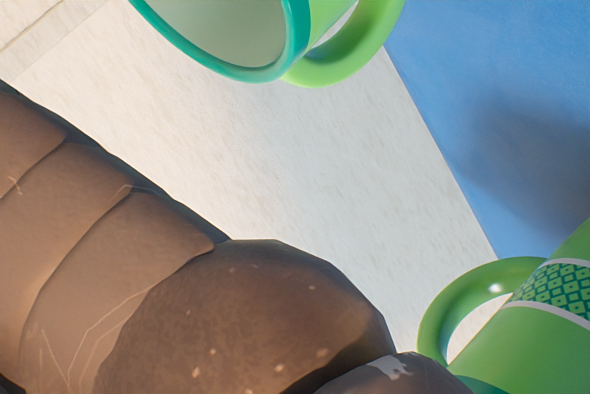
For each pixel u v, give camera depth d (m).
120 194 0.068
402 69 0.486
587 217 0.463
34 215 0.067
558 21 0.394
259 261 0.064
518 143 0.461
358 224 0.650
